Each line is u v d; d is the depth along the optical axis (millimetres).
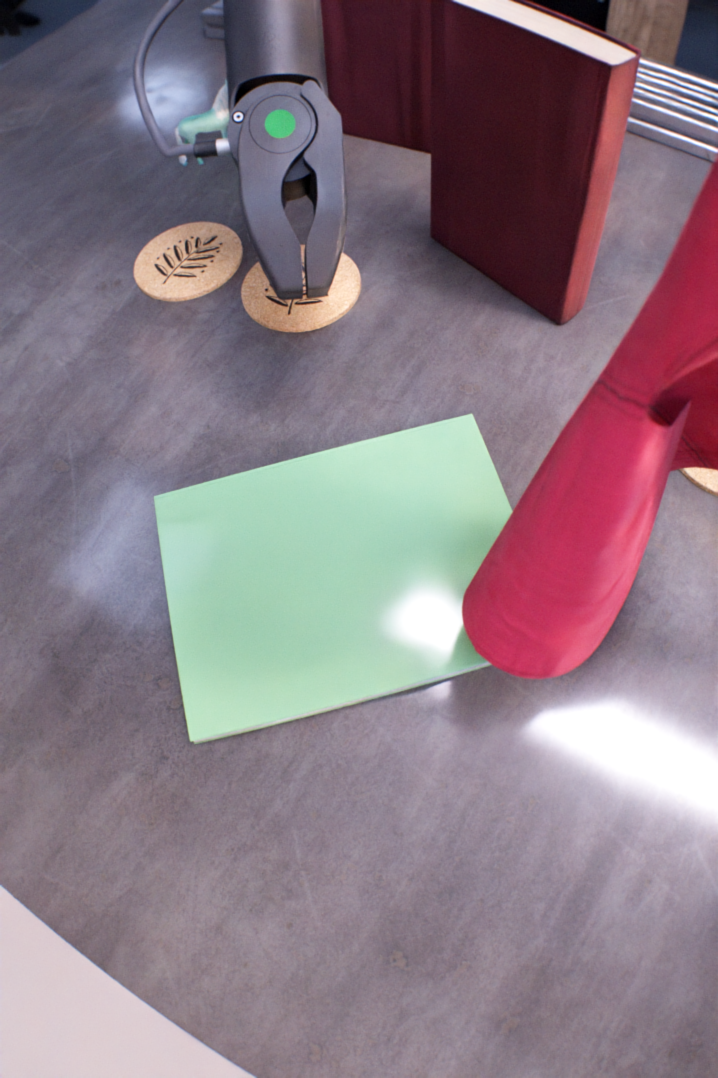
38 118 763
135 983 338
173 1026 322
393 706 407
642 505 275
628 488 258
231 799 387
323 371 525
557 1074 303
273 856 371
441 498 457
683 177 621
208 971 341
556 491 282
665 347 211
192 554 450
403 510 455
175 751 402
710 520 448
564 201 439
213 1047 321
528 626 313
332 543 447
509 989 328
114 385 535
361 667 409
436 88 456
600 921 341
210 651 419
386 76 591
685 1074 293
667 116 620
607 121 372
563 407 497
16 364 556
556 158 418
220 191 643
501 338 530
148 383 533
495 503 453
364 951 343
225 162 667
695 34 2168
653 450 253
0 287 607
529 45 367
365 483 466
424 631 417
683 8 988
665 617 419
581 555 282
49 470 502
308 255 401
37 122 758
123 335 560
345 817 379
